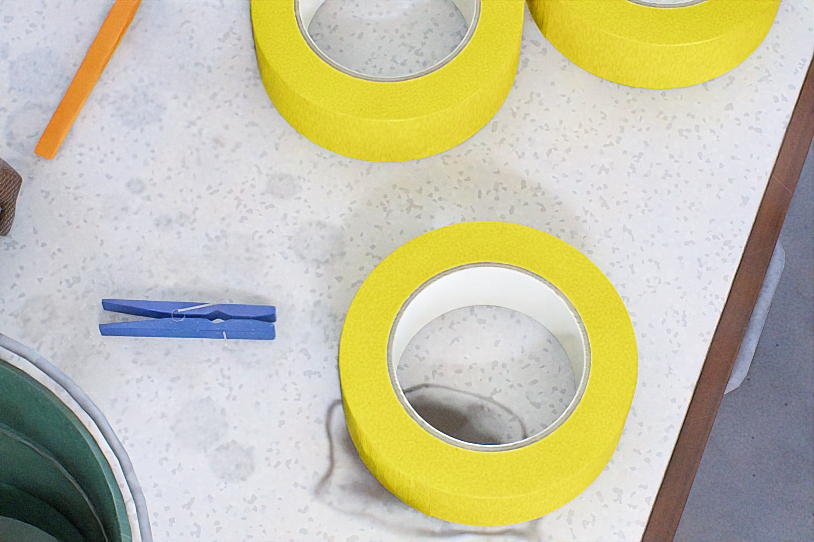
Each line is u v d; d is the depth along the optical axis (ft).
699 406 2.539
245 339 2.576
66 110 2.711
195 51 2.771
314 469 2.499
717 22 2.645
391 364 2.425
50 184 2.678
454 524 2.468
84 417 2.530
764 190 2.680
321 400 2.541
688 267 2.626
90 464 2.026
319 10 2.802
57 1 2.807
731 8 2.654
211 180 2.681
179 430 2.522
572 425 2.391
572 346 2.517
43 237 2.642
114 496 1.971
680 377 2.556
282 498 2.482
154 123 2.720
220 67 2.760
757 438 5.566
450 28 2.789
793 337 5.703
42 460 2.200
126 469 1.989
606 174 2.687
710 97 2.741
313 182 2.680
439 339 2.579
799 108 2.733
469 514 2.417
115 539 2.023
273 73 2.623
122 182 2.679
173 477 2.494
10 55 2.767
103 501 2.040
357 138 2.632
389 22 2.793
